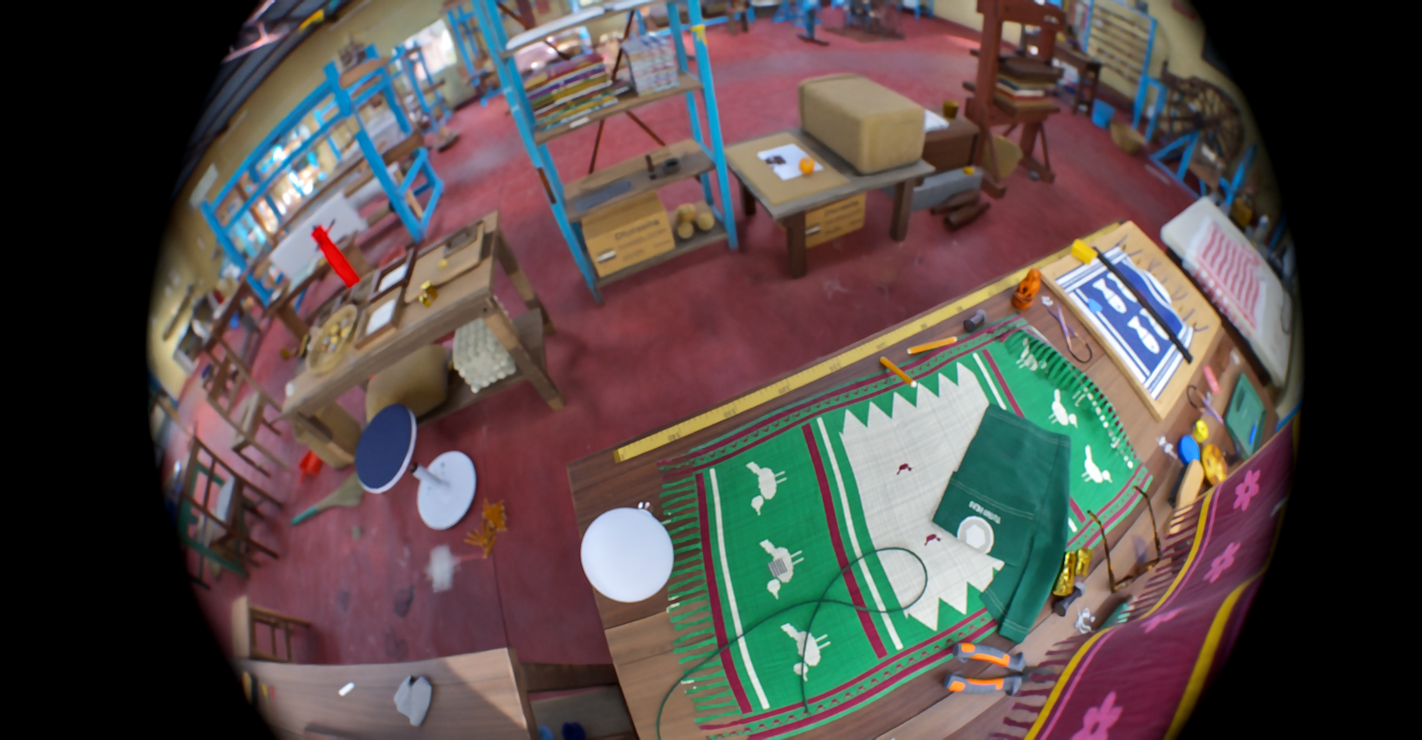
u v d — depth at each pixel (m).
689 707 0.438
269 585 1.229
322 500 1.587
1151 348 0.593
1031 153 2.365
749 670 0.461
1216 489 0.217
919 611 0.469
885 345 0.733
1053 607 0.415
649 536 0.491
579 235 2.099
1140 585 0.374
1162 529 0.408
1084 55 2.681
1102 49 3.247
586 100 1.396
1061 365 0.630
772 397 0.705
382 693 0.465
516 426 1.724
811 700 0.424
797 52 4.517
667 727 0.422
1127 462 0.495
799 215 1.725
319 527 1.482
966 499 0.543
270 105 3.782
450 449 1.696
